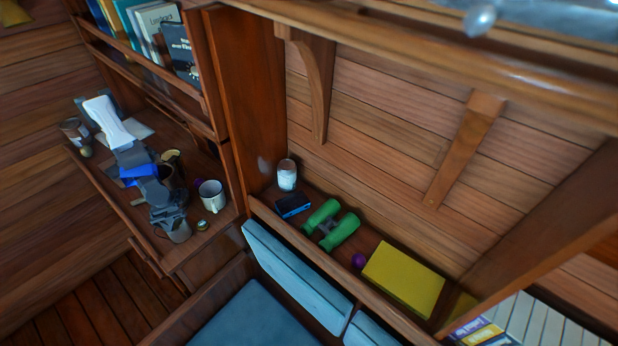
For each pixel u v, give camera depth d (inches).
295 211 36.00
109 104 29.80
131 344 58.58
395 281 29.96
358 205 35.01
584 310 22.27
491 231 24.04
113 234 67.06
